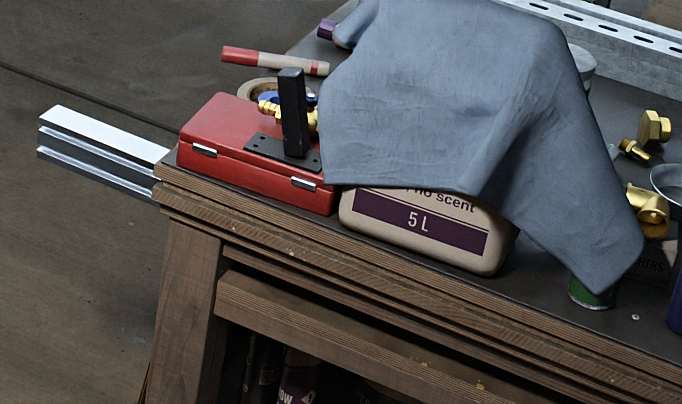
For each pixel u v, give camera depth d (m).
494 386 1.748
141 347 2.912
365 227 1.691
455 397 1.758
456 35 1.582
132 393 2.797
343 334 1.790
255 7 4.236
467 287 1.663
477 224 1.637
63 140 1.974
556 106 1.565
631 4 2.373
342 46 2.079
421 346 1.789
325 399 2.179
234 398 2.150
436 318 1.707
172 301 1.865
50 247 3.138
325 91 1.633
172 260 1.840
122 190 1.963
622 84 2.132
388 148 1.636
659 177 1.887
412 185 1.643
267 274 1.863
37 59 3.794
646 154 1.945
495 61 1.581
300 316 1.806
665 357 1.603
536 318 1.642
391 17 1.592
